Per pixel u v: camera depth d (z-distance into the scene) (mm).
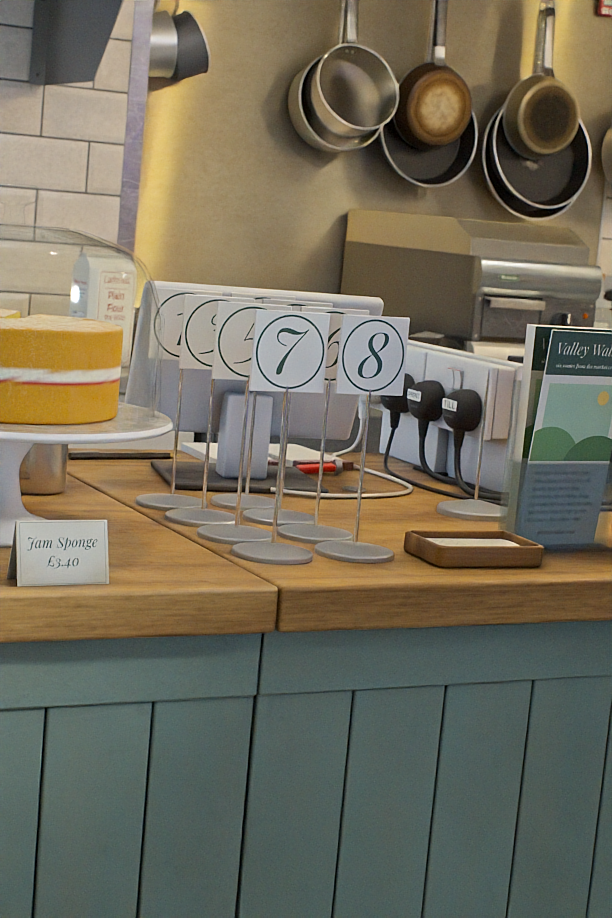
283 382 1481
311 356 1488
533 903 1596
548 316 3556
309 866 1477
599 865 1624
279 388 1480
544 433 1612
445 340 3556
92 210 3437
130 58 3421
